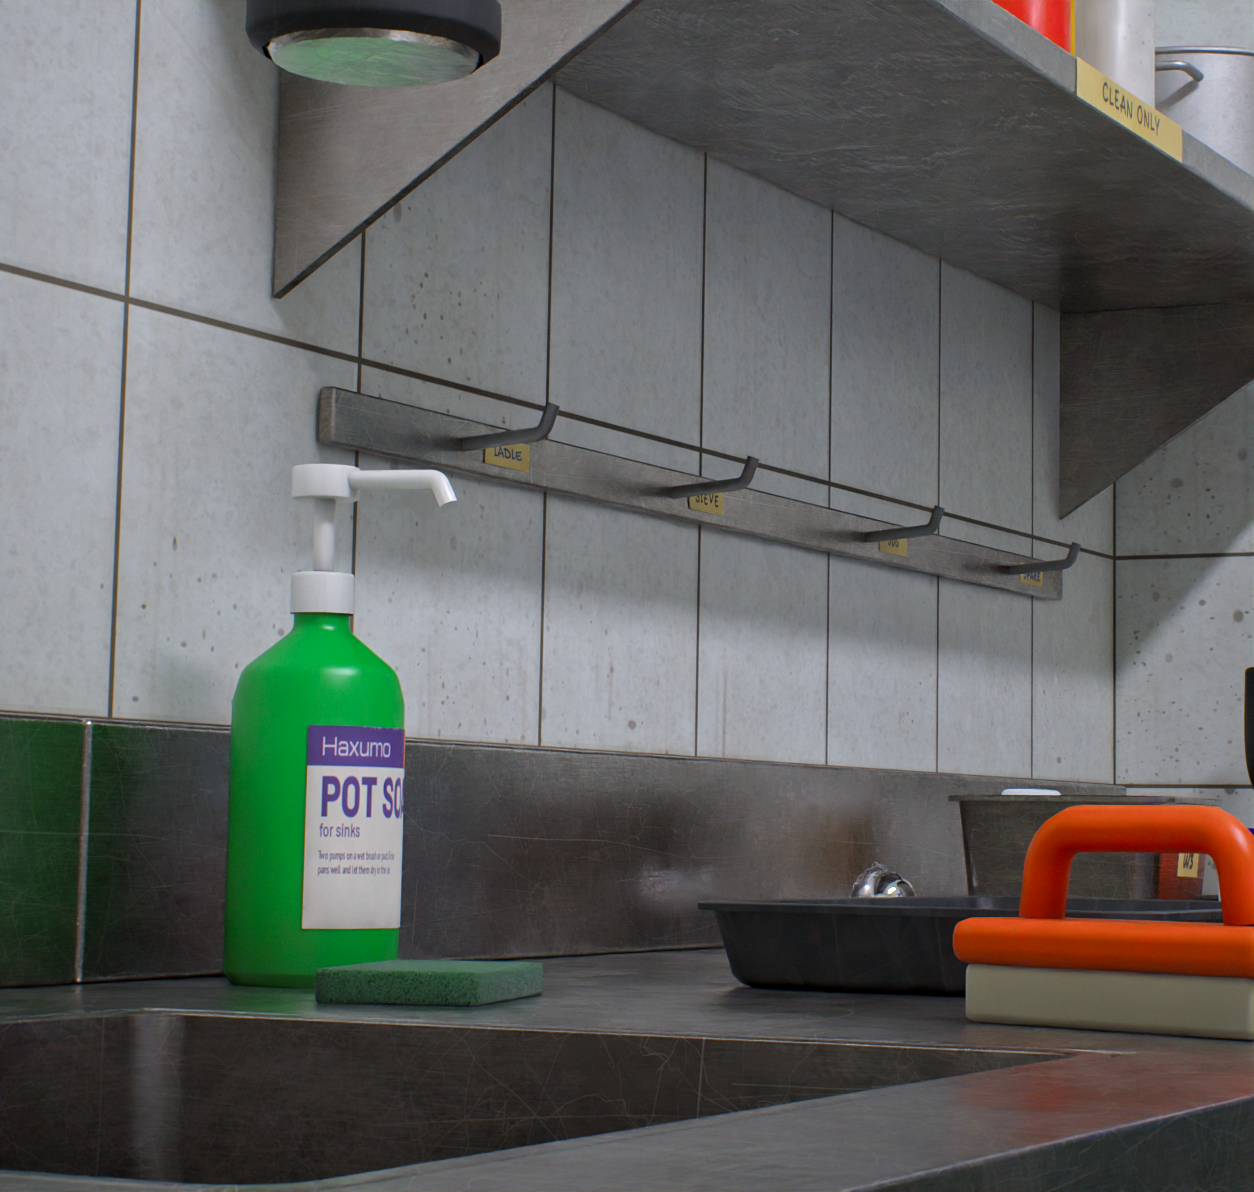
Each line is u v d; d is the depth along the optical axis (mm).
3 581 1373
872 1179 630
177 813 1452
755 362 2075
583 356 1861
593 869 1810
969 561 2371
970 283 2432
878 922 1395
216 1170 1171
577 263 1859
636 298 1925
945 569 2326
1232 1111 820
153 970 1431
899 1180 621
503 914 1716
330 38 886
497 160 1779
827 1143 704
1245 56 2371
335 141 1559
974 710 2401
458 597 1720
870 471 2240
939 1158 674
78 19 1438
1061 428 2589
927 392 2343
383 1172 634
